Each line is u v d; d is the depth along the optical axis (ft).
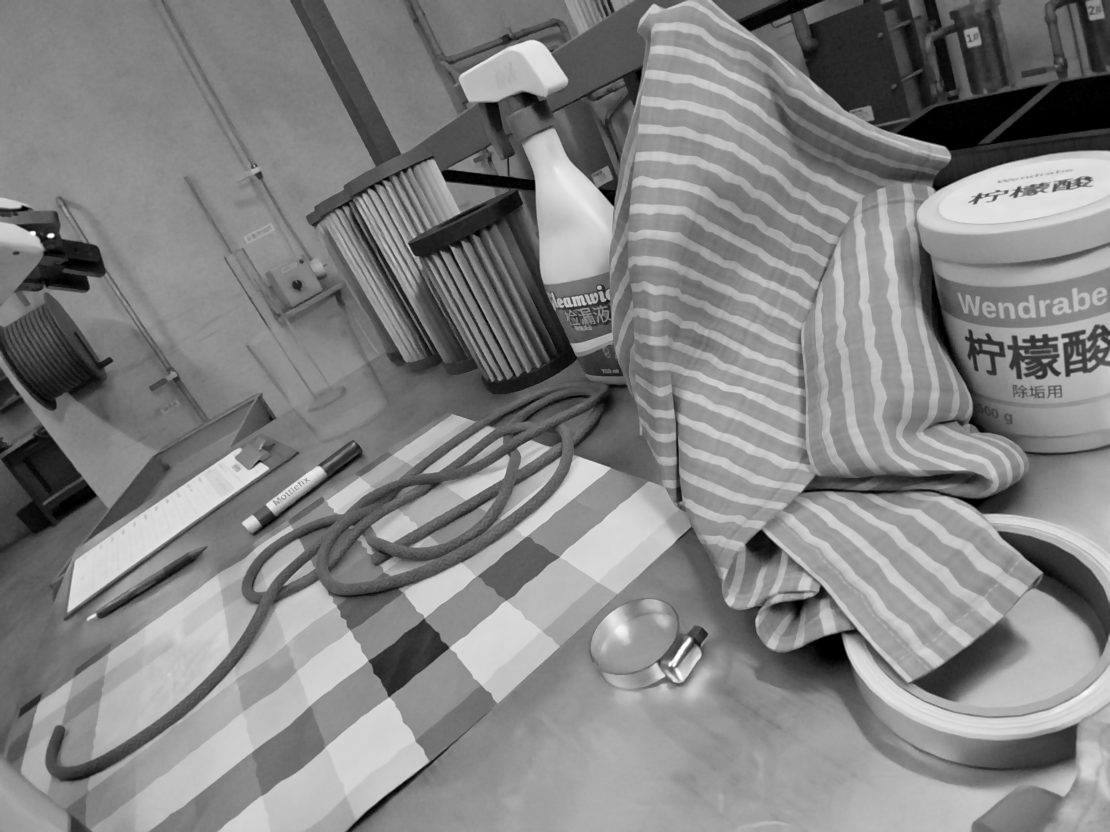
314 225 2.904
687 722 0.745
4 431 18.532
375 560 1.395
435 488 1.632
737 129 0.966
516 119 1.426
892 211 0.963
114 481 7.098
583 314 1.609
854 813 0.570
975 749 0.537
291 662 1.195
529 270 1.910
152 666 1.428
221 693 1.196
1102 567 0.605
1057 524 0.741
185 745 1.097
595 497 1.267
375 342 8.643
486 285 1.879
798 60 9.681
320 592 1.401
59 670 1.647
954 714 0.556
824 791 0.602
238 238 7.526
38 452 19.185
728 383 1.013
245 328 7.716
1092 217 0.659
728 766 0.673
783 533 0.817
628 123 10.451
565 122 8.162
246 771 0.971
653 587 0.976
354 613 1.262
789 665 0.753
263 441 2.669
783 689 0.728
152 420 7.259
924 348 0.854
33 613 11.453
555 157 1.469
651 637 0.889
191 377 7.445
